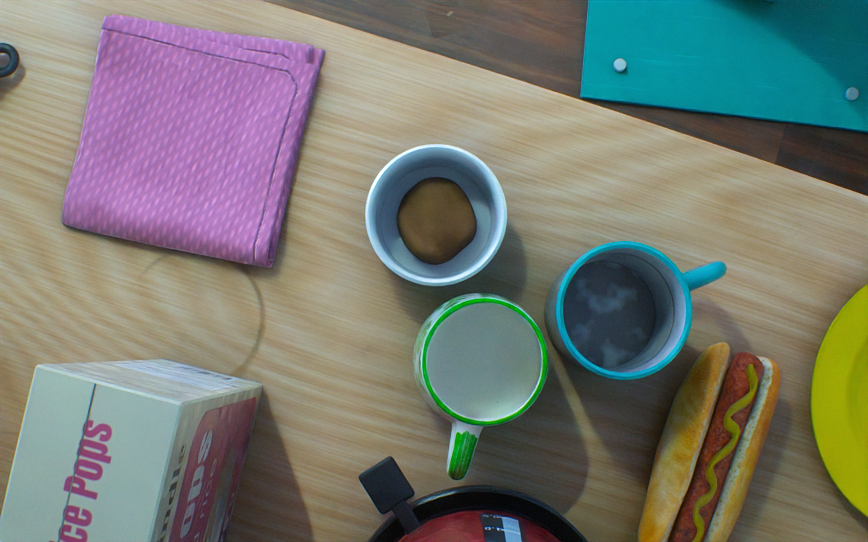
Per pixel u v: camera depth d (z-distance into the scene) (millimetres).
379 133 830
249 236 807
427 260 809
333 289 825
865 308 807
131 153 822
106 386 541
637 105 1738
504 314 814
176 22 835
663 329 782
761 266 825
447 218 806
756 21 1731
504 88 831
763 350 822
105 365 636
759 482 817
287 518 816
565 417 820
